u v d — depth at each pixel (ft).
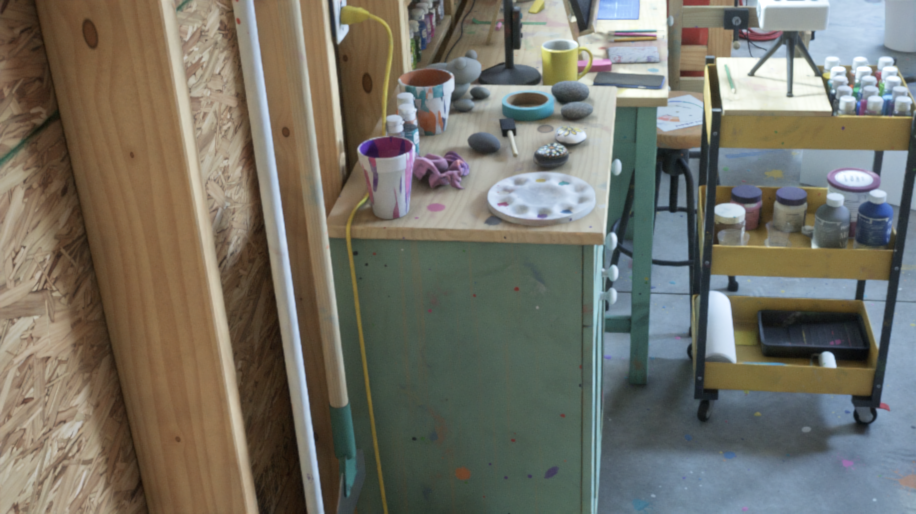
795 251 8.229
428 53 9.273
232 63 6.065
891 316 8.318
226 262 6.064
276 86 6.286
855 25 17.073
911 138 7.674
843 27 17.020
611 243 6.421
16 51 3.968
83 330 4.511
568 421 6.498
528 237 5.924
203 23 5.648
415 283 6.210
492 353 6.353
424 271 6.166
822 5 7.693
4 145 3.911
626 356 9.907
